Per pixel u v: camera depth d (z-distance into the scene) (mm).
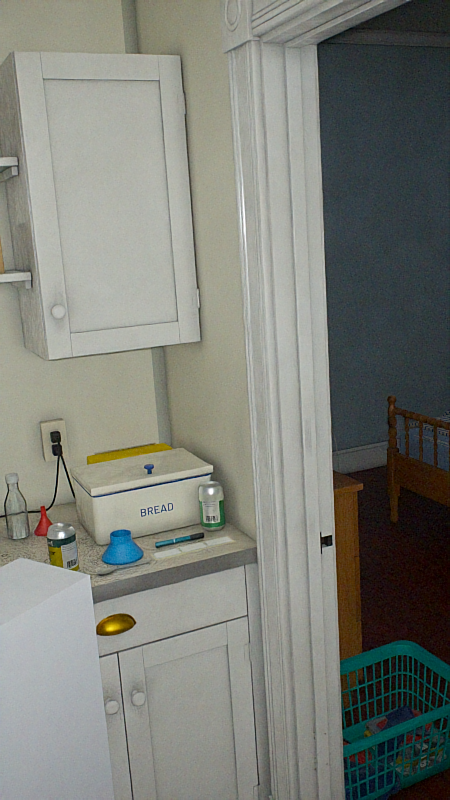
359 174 5080
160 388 2466
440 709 2354
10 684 1358
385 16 4591
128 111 1968
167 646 1949
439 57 5179
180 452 2288
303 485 1839
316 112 1706
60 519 2263
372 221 5181
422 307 5467
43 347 2013
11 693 1362
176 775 2034
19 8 2113
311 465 1827
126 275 2037
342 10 1404
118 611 1877
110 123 1954
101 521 2035
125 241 2021
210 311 2067
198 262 2091
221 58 1793
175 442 2475
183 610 1950
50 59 1864
